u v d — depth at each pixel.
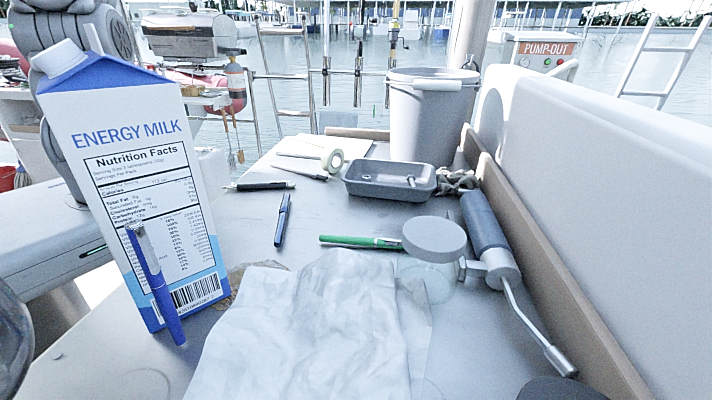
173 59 1.642
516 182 0.478
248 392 0.247
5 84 1.763
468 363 0.277
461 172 0.576
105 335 0.297
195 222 0.283
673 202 0.211
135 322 0.311
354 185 0.533
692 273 0.193
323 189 0.574
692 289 0.192
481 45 1.906
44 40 0.417
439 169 0.612
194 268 0.300
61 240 0.431
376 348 0.262
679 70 2.020
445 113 0.590
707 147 0.203
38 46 0.419
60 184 0.567
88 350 0.283
